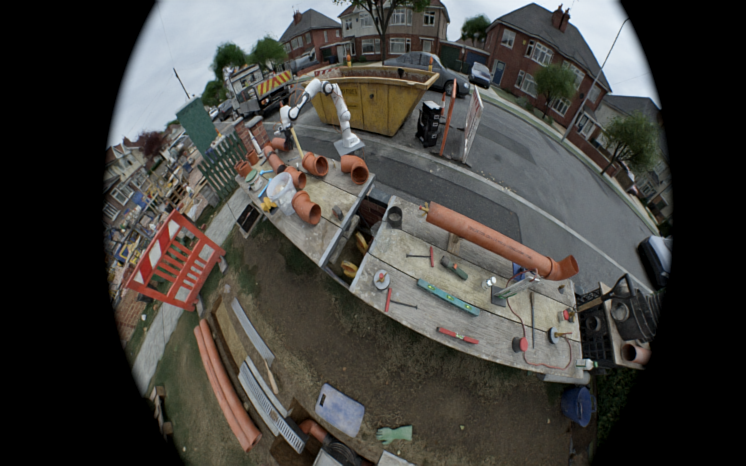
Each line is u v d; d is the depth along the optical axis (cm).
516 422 52.9
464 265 79.1
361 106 254.3
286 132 103.7
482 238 68.2
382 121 260.9
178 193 204.3
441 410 74.7
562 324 47.9
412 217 98.4
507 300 64.3
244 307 109.7
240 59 1224.6
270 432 52.0
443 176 221.8
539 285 65.7
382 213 135.8
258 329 100.6
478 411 68.5
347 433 63.5
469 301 67.8
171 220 58.8
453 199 195.5
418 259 82.4
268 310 113.7
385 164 236.5
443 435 62.3
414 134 296.0
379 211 136.1
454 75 455.0
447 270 78.1
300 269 141.8
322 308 122.0
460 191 204.4
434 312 66.4
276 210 86.7
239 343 93.7
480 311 64.1
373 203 132.1
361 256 152.4
